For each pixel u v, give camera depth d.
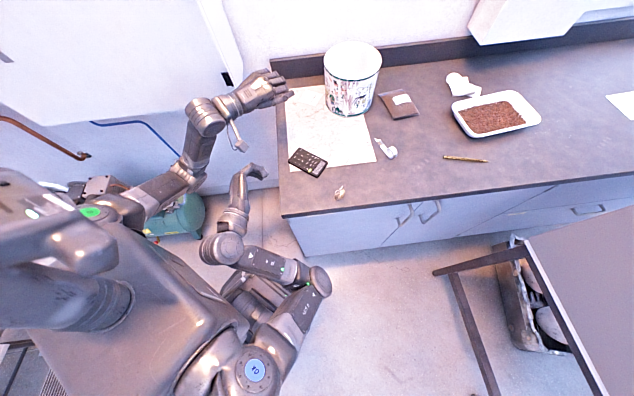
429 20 0.773
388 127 0.759
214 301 0.411
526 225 1.296
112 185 1.043
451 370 1.180
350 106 0.736
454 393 1.139
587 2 0.672
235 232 0.460
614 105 0.757
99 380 0.273
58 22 0.489
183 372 0.305
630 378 0.497
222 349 0.321
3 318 0.200
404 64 0.890
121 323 0.305
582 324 0.580
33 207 0.181
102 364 0.281
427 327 1.270
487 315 1.282
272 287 1.163
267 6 0.683
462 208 0.855
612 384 0.530
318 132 0.760
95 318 0.270
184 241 1.557
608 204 1.071
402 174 0.676
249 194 1.697
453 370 1.180
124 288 0.317
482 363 1.013
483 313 1.287
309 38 0.780
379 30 0.783
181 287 0.340
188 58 0.589
